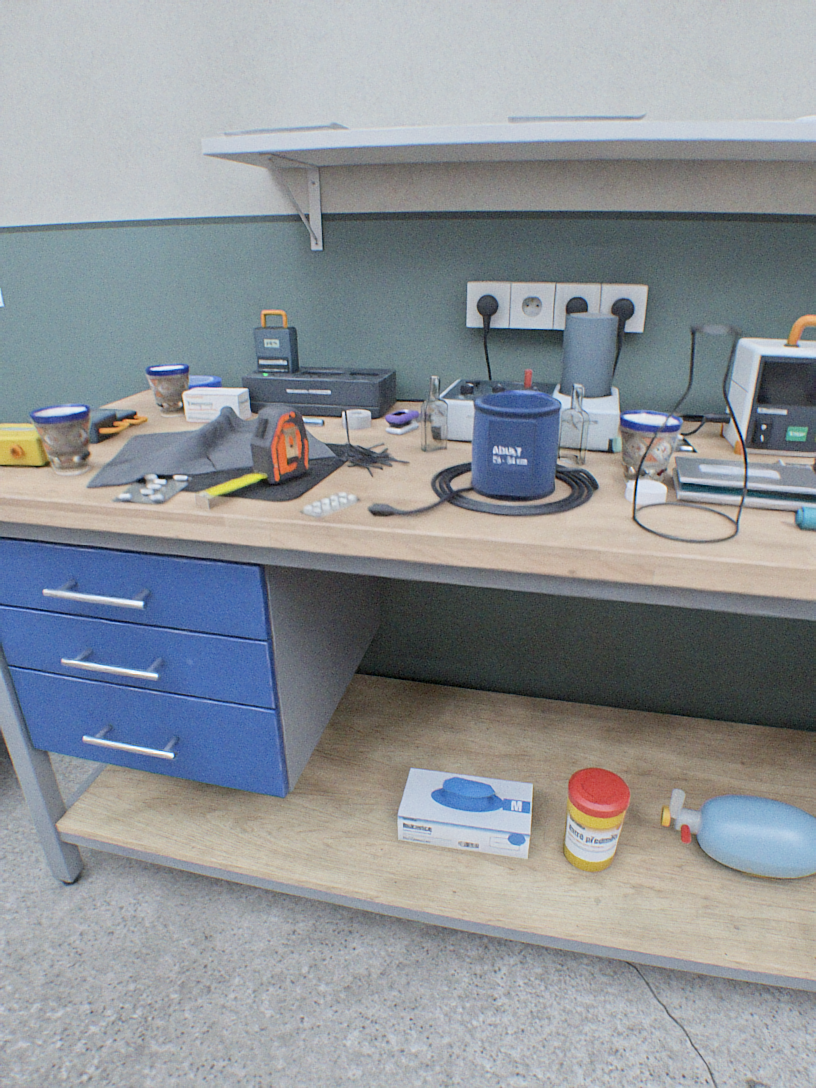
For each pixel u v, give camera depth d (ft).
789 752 4.755
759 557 2.390
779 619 4.795
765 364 3.332
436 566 2.802
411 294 4.466
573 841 3.835
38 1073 3.351
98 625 3.391
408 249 4.352
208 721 3.487
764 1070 3.354
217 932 4.143
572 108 3.818
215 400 4.129
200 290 4.781
